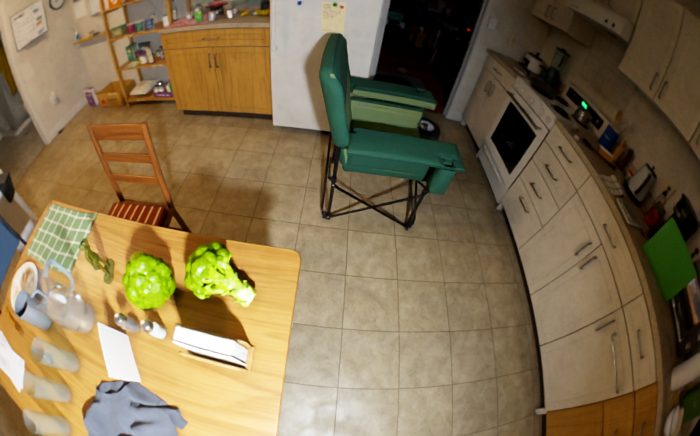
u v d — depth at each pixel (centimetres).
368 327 125.5
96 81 239.2
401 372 111.0
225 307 56.6
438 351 118.4
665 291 41.5
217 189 172.3
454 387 105.2
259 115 226.4
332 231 161.1
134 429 31.1
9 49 81.8
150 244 63.6
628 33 58.8
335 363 112.4
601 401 49.0
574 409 62.6
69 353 37.7
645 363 33.8
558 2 116.3
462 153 229.0
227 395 43.6
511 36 180.2
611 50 95.1
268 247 68.4
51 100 175.3
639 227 66.3
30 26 98.2
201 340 39.7
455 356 116.4
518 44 186.5
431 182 120.8
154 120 218.6
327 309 130.0
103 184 162.6
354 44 153.7
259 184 179.0
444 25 316.6
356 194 182.1
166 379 42.7
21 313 31.5
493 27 178.5
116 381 38.1
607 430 34.2
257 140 208.7
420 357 116.2
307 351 115.0
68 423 24.4
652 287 46.2
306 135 218.4
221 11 169.8
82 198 151.0
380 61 353.9
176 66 179.6
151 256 49.4
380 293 138.2
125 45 208.0
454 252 159.2
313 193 178.7
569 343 86.3
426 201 184.9
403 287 141.5
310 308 129.4
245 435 38.4
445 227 171.5
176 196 164.5
